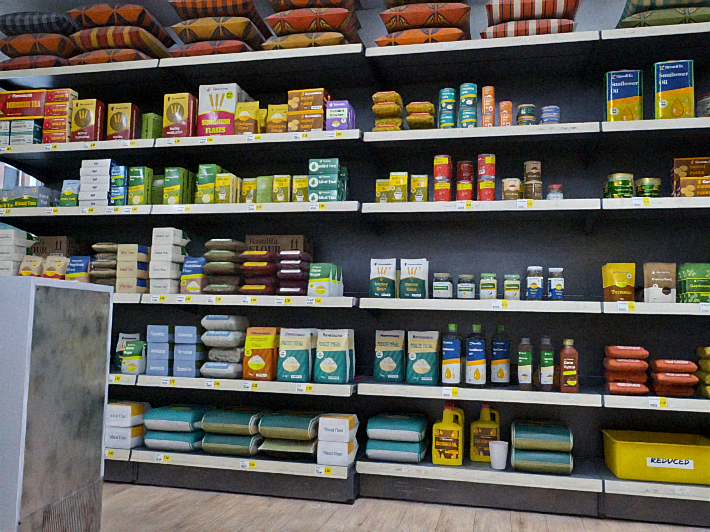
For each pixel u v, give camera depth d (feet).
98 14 10.431
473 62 9.856
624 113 8.968
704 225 9.639
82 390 6.211
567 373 8.647
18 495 5.171
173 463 9.203
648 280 8.571
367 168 10.917
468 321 10.314
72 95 10.624
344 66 10.163
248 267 9.356
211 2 9.981
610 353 8.529
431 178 10.650
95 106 10.454
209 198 9.852
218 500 8.843
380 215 10.185
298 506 8.651
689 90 8.571
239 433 9.221
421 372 9.329
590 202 8.610
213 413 9.381
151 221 11.443
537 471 8.625
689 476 8.251
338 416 9.054
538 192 9.133
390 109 9.488
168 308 11.544
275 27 9.789
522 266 10.194
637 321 9.738
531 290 8.837
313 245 11.020
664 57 9.530
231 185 9.778
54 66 10.692
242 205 9.589
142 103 12.025
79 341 6.134
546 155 10.256
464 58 9.743
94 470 6.495
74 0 11.387
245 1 9.892
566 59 9.688
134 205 10.139
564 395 8.482
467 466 8.951
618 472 8.441
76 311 6.065
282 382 9.048
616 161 10.004
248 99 10.653
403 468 8.875
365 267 10.778
